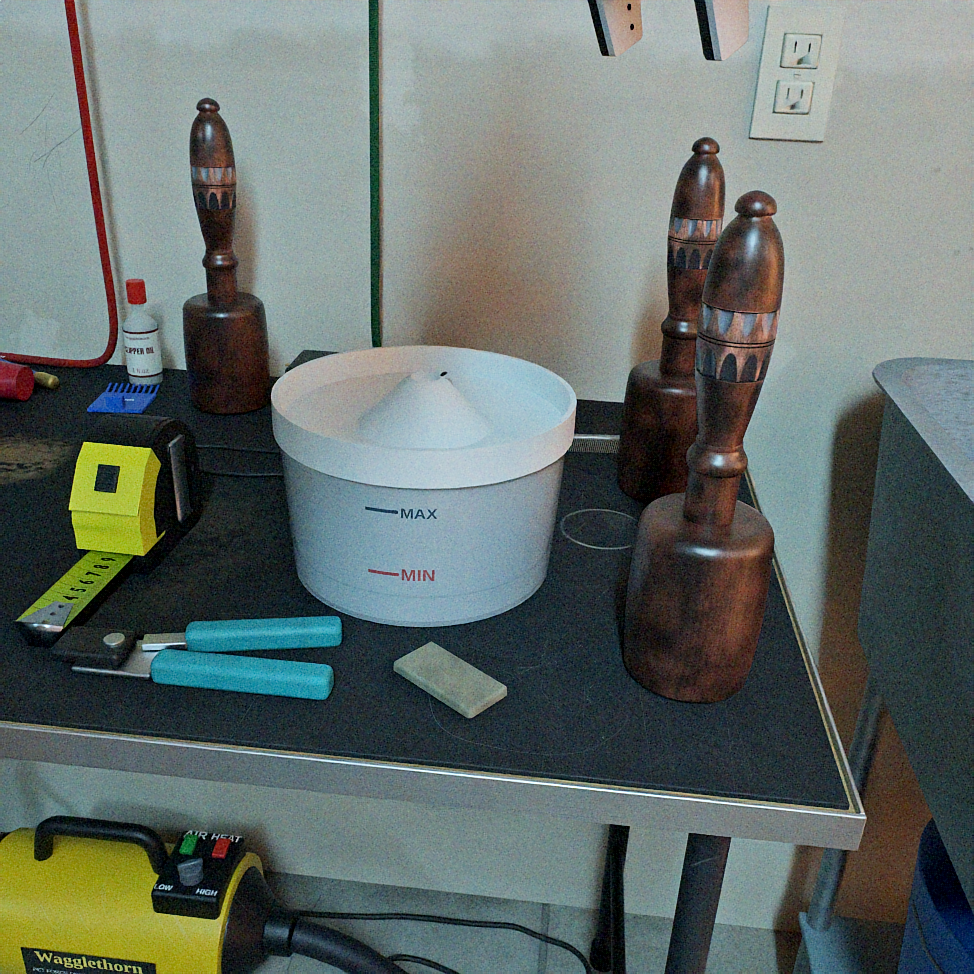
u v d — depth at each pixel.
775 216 0.960
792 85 0.901
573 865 1.356
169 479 0.686
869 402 1.030
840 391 1.028
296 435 0.591
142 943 1.112
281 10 0.928
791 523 1.099
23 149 1.012
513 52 0.922
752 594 0.536
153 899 1.112
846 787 0.514
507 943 1.329
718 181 0.708
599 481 0.838
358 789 0.518
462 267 1.015
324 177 0.991
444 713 0.549
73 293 1.074
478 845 1.359
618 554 0.723
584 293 1.013
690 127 0.934
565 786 0.502
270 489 0.798
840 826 0.494
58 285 1.072
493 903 1.389
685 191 0.713
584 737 0.535
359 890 1.400
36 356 1.048
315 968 1.283
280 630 0.590
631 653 0.576
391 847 1.379
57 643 0.569
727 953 1.329
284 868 1.420
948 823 0.714
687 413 0.760
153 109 0.980
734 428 0.514
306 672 0.550
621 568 0.704
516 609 0.649
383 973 1.176
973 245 0.952
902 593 0.829
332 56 0.941
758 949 1.337
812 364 1.019
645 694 0.572
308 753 0.520
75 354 1.105
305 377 0.689
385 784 0.514
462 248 1.007
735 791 0.502
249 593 0.654
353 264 1.026
